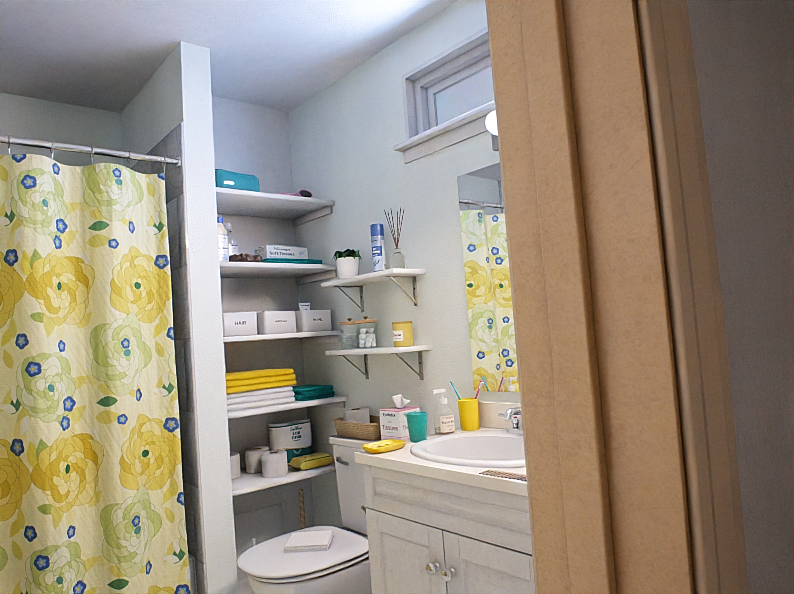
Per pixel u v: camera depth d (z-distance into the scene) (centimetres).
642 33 37.8
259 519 275.8
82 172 205.8
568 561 40.8
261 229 291.9
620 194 38.7
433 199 226.0
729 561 36.8
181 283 226.3
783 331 51.8
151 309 218.2
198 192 227.5
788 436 50.1
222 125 283.2
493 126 185.2
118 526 194.5
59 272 196.9
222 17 214.0
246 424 276.7
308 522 293.3
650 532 37.3
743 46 52.4
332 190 278.5
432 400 227.9
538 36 42.1
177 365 230.9
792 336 53.4
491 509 138.9
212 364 224.6
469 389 213.0
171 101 236.2
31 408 183.2
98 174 205.1
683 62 39.1
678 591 35.9
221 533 220.3
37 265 187.6
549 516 43.3
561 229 40.9
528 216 44.4
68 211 202.6
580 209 40.4
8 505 182.9
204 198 228.9
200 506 216.1
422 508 157.2
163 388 216.8
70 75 248.1
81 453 196.1
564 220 40.8
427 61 227.5
